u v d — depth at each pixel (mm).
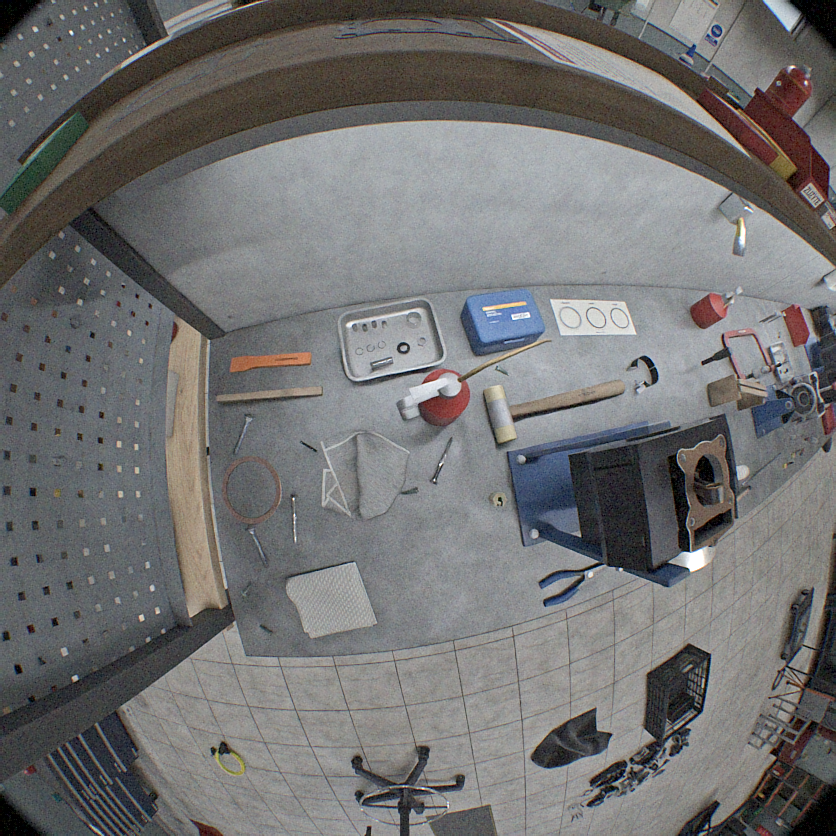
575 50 96
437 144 252
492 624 444
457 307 556
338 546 466
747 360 573
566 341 550
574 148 252
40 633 112
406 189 311
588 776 967
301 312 536
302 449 495
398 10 104
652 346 559
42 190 65
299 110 97
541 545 473
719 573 1276
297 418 505
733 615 1201
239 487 478
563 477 489
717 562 1292
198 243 307
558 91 95
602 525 271
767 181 102
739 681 1045
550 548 472
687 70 101
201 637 351
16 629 83
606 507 266
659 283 577
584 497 354
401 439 503
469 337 528
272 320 538
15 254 75
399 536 472
